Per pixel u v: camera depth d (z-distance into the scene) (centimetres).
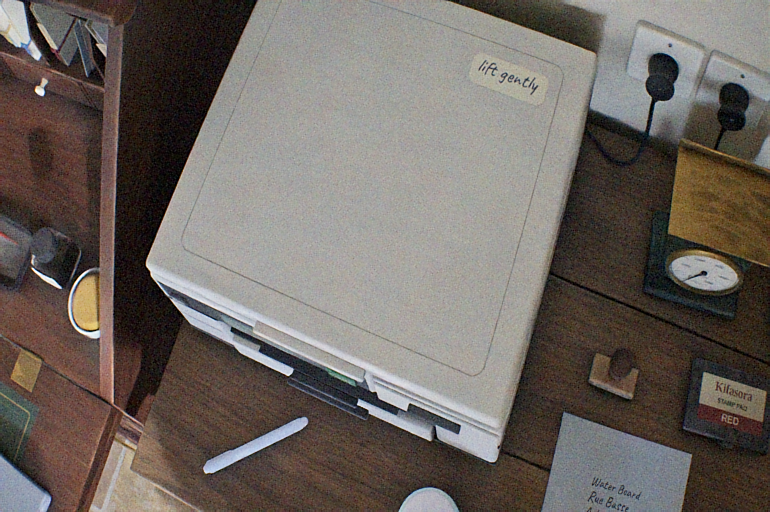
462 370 72.0
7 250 99.0
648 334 88.5
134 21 76.0
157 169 88.6
